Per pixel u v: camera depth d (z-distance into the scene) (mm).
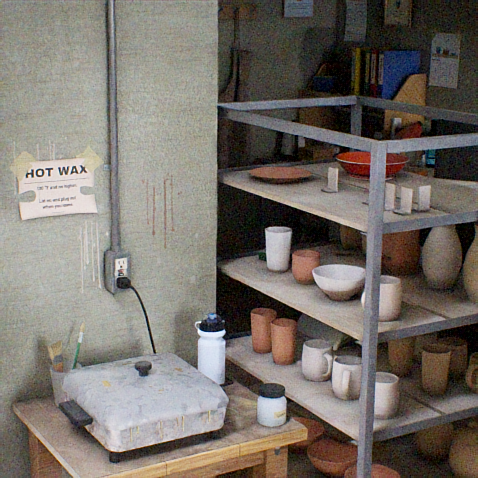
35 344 2634
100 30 2538
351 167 2843
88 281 2672
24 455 2688
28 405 2620
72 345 2689
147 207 2712
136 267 2734
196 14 2662
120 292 2726
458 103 5762
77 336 2690
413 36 6027
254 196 6640
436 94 5912
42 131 2519
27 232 2557
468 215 2433
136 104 2631
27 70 2467
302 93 6592
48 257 2600
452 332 5589
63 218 2597
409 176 2918
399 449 2935
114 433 2270
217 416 2393
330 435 3036
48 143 2534
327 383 2751
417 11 5972
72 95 2538
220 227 6561
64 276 2634
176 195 2748
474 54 5609
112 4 2513
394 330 2393
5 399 2625
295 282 2791
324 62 6689
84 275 2662
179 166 2734
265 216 6637
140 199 2696
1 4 2401
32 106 2492
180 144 2721
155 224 2735
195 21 2665
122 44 2576
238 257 3054
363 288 2744
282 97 6584
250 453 2431
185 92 2695
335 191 2680
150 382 2406
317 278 2611
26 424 2552
